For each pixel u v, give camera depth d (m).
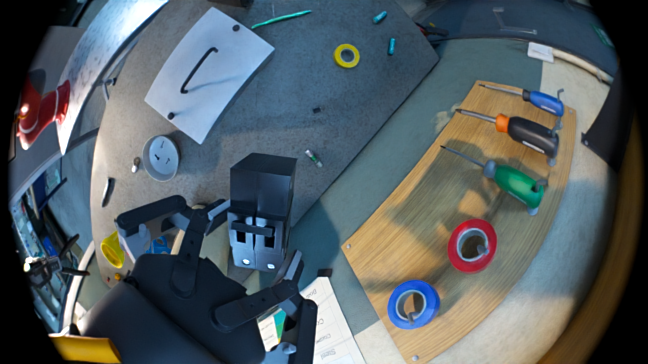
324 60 0.380
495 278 0.135
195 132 0.297
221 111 0.299
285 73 0.371
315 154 0.469
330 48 0.370
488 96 0.253
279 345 0.080
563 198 0.095
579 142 0.071
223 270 0.298
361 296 0.271
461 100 0.322
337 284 0.320
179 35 0.246
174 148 0.354
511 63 0.226
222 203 0.146
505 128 0.175
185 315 0.056
